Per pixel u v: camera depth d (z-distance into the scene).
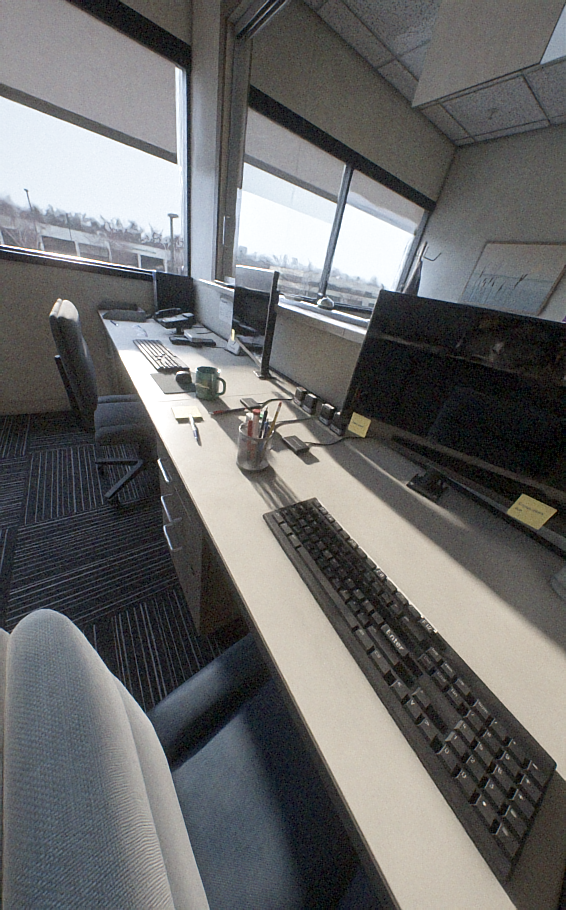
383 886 0.223
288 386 1.213
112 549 1.220
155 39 1.427
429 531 0.580
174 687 0.865
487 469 0.512
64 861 0.121
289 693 0.313
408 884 0.223
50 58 1.328
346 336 0.835
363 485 0.679
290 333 1.224
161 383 0.989
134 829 0.147
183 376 1.010
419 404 0.564
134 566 1.172
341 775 0.266
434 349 0.518
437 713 0.310
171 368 1.118
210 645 0.977
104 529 1.297
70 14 1.296
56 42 1.315
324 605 0.394
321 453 0.775
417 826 0.248
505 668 0.375
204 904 0.249
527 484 0.477
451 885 0.226
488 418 0.490
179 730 0.473
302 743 0.483
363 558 0.471
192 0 1.419
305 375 1.188
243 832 0.396
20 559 1.114
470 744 0.293
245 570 0.431
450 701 0.321
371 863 0.231
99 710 0.174
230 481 0.605
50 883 0.115
